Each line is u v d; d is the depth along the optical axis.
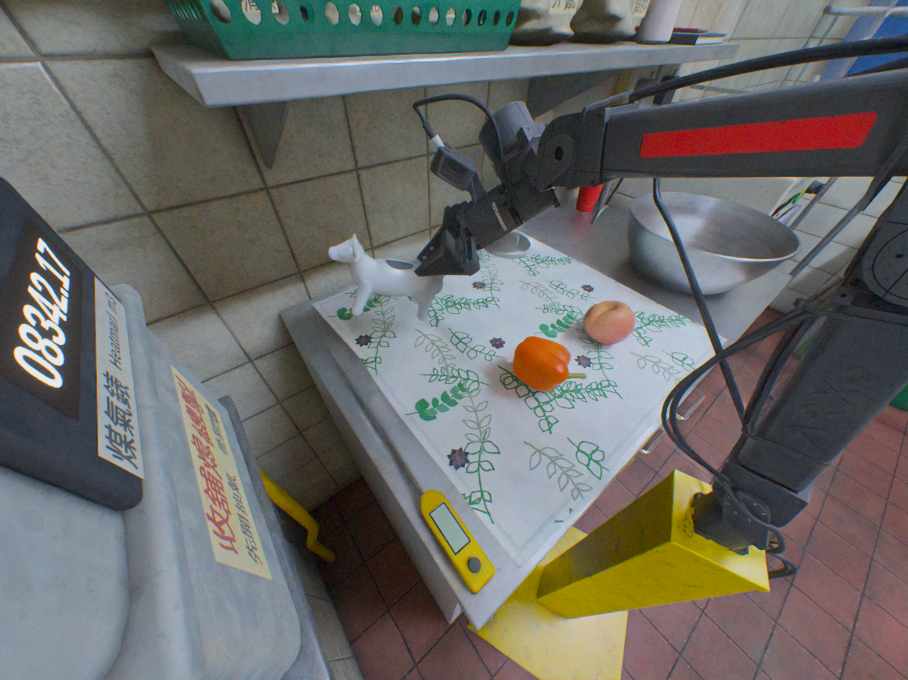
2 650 0.067
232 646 0.139
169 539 0.123
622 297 0.658
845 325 0.214
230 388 0.641
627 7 0.472
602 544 0.609
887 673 0.879
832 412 0.241
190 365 0.563
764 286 0.697
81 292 0.150
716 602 0.979
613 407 0.470
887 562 1.061
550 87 0.629
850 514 1.164
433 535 0.350
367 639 0.906
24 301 0.110
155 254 0.443
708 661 0.888
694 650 0.903
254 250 0.519
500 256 0.755
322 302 0.628
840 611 0.970
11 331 0.097
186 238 0.454
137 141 0.372
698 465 1.282
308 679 0.208
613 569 0.531
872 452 1.335
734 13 0.978
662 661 0.887
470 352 0.541
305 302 0.628
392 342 0.555
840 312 0.214
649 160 0.255
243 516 0.215
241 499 0.228
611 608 0.669
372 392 0.481
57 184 0.354
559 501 0.377
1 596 0.069
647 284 0.693
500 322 0.596
